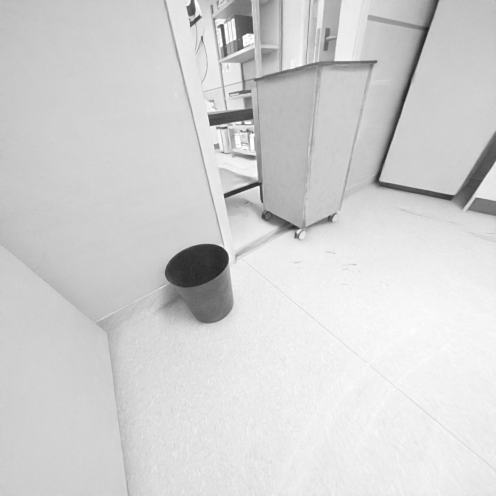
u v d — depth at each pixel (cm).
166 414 60.7
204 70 363.2
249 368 68.9
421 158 148.0
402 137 151.4
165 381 68.2
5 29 39.2
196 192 80.7
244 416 58.4
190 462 51.9
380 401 58.1
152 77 56.1
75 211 59.2
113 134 56.5
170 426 58.3
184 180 75.3
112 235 68.5
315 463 49.6
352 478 47.1
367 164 164.9
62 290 66.7
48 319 51.6
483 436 50.5
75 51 45.7
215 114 118.0
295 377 65.3
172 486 48.9
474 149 125.4
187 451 53.6
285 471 49.0
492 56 105.8
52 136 49.5
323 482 47.0
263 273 106.2
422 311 79.6
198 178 78.4
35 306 49.7
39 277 57.6
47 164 51.1
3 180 47.8
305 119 87.5
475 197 130.0
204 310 76.4
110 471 44.3
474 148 125.2
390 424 53.9
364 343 71.8
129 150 60.5
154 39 52.8
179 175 73.3
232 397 62.5
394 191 172.1
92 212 61.9
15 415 32.0
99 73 49.5
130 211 68.6
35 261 58.7
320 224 140.4
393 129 165.0
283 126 99.9
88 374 55.1
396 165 162.7
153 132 62.2
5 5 38.0
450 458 48.1
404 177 162.0
